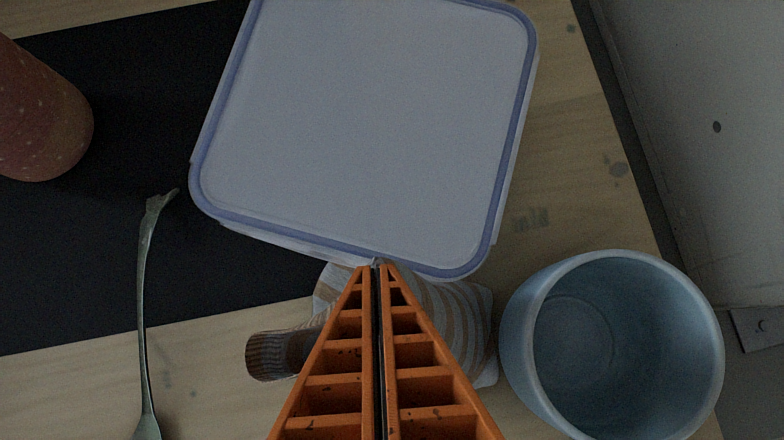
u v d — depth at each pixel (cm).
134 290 29.7
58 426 28.1
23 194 30.9
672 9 30.5
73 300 29.6
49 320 29.3
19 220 30.6
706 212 31.9
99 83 32.4
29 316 29.4
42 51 32.9
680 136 32.7
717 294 32.7
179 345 29.0
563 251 30.0
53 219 30.6
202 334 29.1
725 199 29.9
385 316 13.7
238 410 28.3
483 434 10.8
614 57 38.3
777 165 25.4
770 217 26.7
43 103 26.1
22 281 29.8
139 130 31.7
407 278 18.2
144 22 33.3
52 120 27.0
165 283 29.7
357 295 14.9
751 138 26.7
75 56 32.8
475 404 11.0
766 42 24.3
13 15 33.6
